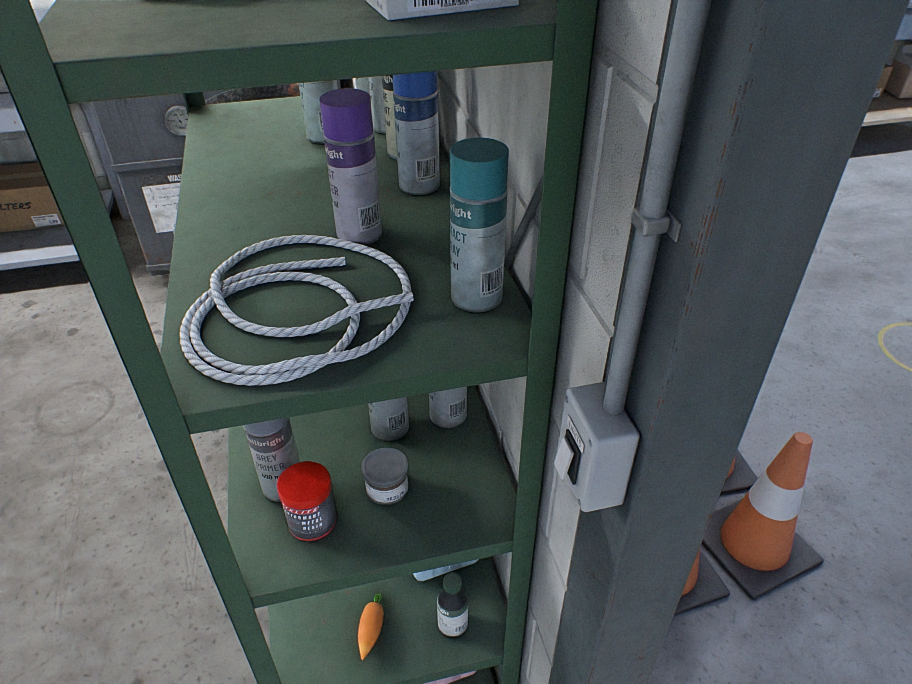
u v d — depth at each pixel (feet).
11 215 10.083
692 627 6.054
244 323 2.728
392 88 3.653
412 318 2.807
